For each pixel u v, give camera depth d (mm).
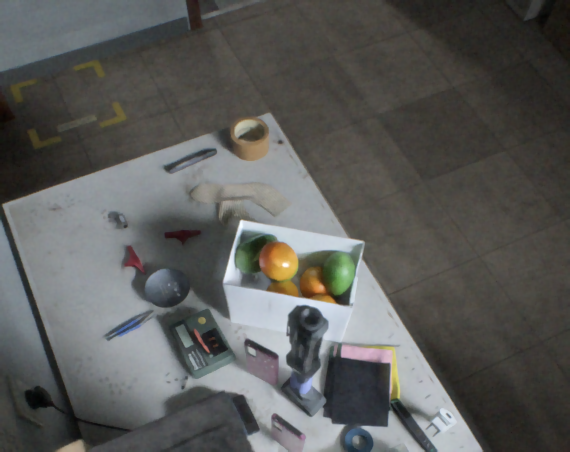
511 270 2032
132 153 2231
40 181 2169
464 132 2299
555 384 1856
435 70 2442
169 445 476
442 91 2392
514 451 1763
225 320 1095
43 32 2245
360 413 1009
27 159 2212
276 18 2563
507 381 1858
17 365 866
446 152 2254
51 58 2344
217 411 488
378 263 2037
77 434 1047
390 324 1096
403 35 2530
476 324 1942
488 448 1765
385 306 1112
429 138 2283
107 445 475
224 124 2299
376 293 1124
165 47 2478
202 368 1017
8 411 733
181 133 2277
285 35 2518
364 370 1028
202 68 2428
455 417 1021
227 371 1052
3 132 2266
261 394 1034
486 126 2313
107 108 2326
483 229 2104
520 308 1970
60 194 1213
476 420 1802
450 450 997
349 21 2561
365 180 2191
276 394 1035
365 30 2538
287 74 2420
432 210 2137
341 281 1003
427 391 1041
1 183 2162
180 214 1196
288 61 2451
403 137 2283
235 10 2581
